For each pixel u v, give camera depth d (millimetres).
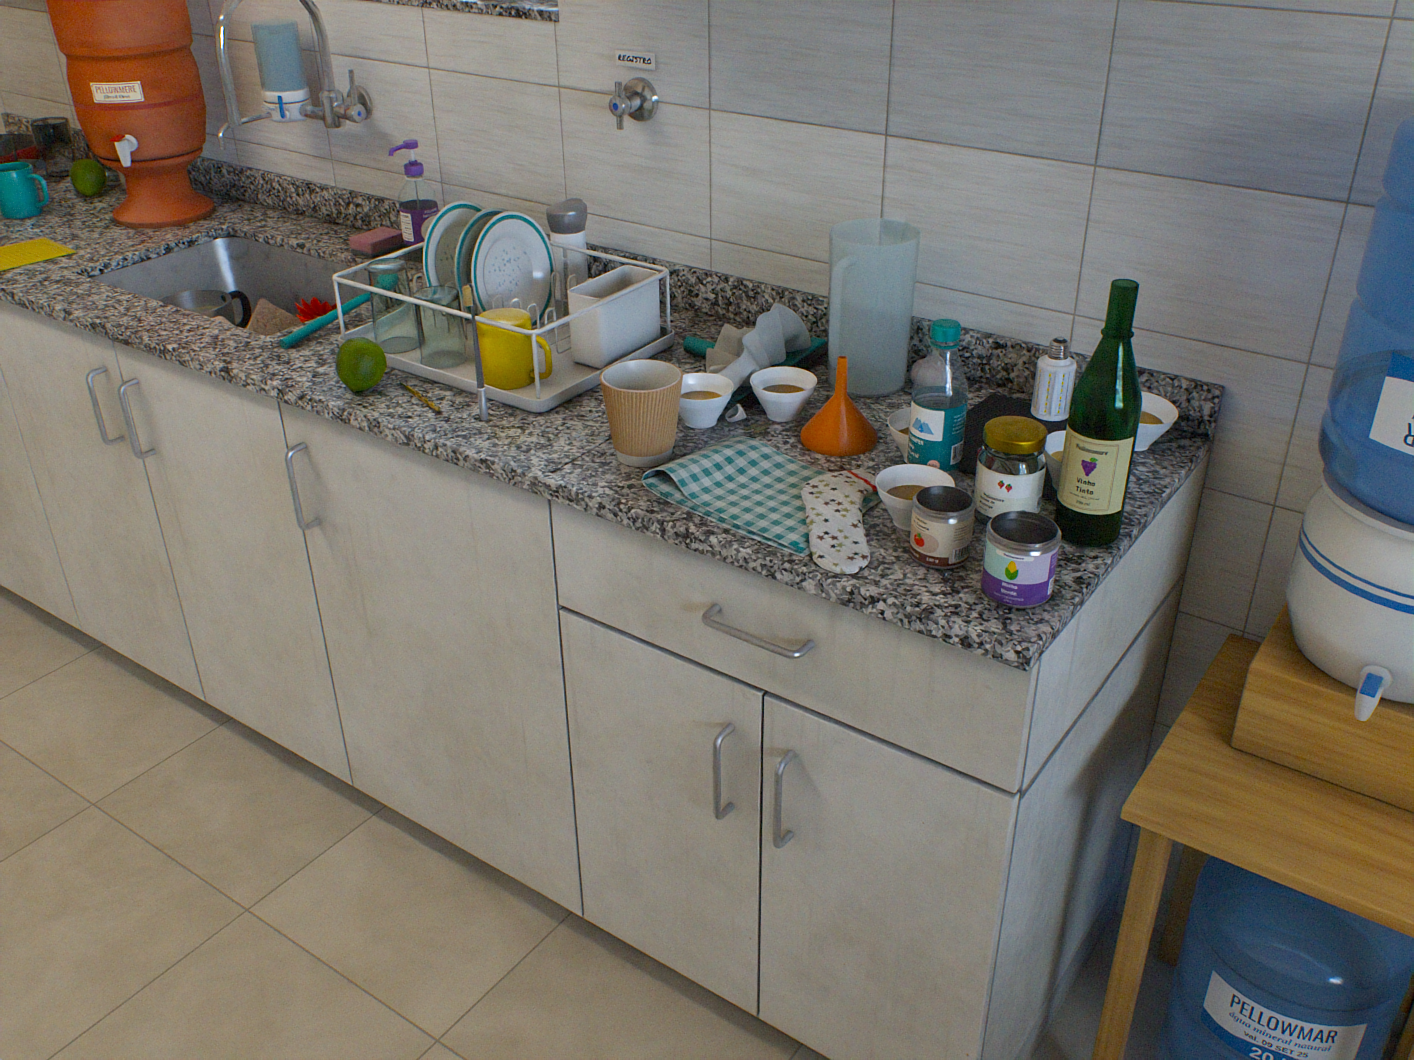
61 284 2250
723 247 2033
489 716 1919
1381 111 1425
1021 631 1306
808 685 1494
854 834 1555
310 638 2138
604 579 1630
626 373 1643
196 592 2312
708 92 1929
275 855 2269
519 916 2140
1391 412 1299
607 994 2001
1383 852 1418
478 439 1701
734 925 1777
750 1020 1956
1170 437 1682
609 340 1865
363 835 2309
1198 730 1602
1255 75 1484
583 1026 1950
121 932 2121
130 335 2029
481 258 1910
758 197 1955
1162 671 1861
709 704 1612
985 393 1808
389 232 2387
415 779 2129
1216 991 1665
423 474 1762
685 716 1649
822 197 1889
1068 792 1582
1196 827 1455
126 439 2225
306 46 2405
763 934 1746
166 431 2131
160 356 2002
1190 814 1474
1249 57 1480
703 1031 1940
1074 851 1714
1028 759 1377
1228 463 1697
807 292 1968
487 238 1915
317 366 1920
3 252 2391
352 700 2143
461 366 1906
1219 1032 1680
